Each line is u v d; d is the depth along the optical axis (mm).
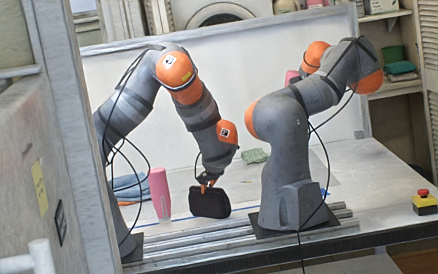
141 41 3858
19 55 1579
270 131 2730
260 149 3944
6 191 995
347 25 3956
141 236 2955
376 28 5302
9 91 1285
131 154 4001
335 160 3714
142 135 3984
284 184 2772
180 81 2669
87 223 1641
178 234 2951
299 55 3965
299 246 2699
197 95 2751
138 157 4003
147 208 3444
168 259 2764
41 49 1563
